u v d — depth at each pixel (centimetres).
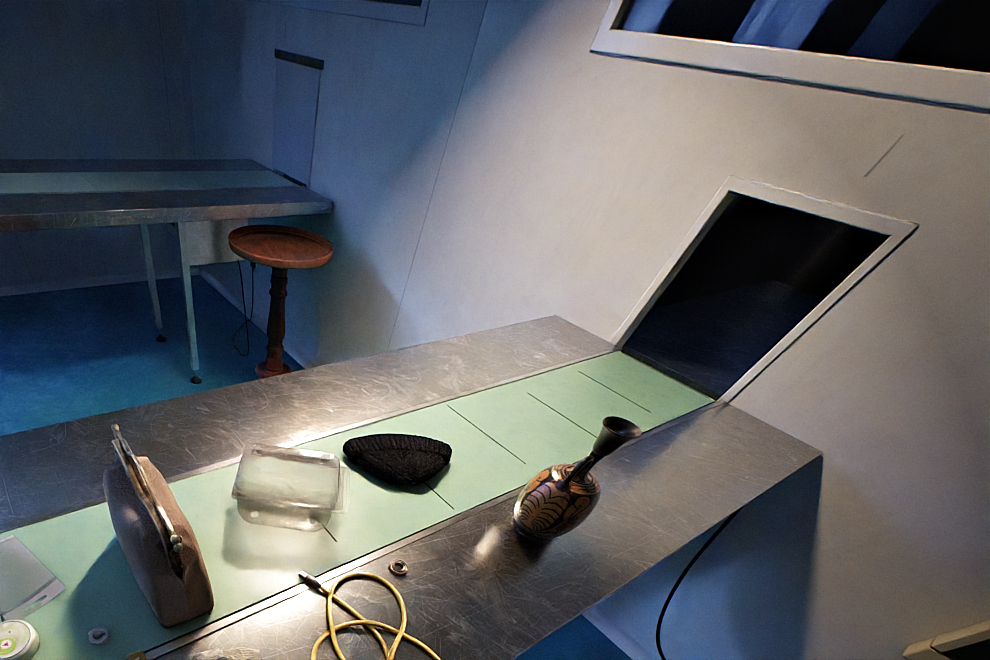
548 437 88.5
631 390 104.6
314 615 57.0
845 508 96.3
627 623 149.6
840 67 75.9
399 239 166.5
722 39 150.8
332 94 166.3
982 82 66.6
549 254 125.6
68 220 146.3
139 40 222.2
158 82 236.9
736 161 90.1
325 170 184.0
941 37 215.7
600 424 93.6
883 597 96.7
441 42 127.7
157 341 253.3
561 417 93.8
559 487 61.0
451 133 135.3
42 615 53.2
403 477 73.1
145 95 238.2
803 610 109.1
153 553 44.2
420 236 158.4
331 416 85.7
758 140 86.7
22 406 203.6
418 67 135.9
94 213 148.4
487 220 136.5
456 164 137.7
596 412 96.5
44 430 74.7
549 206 121.0
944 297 76.5
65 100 224.7
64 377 221.6
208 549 62.1
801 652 112.7
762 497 107.2
